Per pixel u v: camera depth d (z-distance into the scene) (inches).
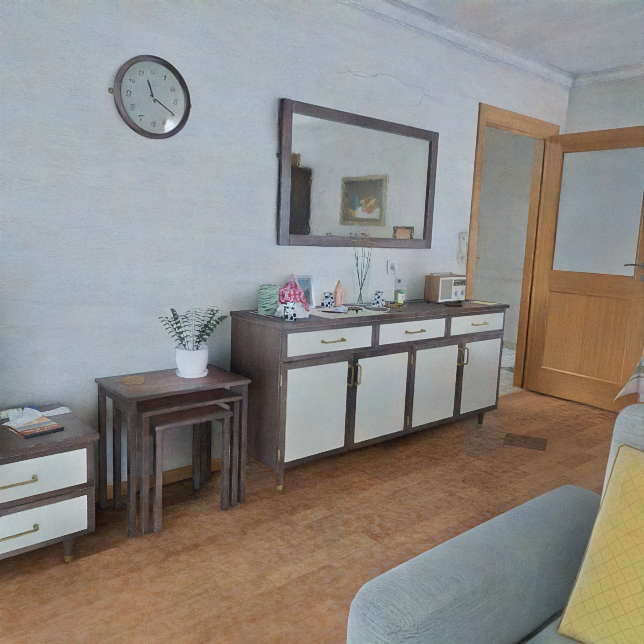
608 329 174.20
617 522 46.63
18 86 88.40
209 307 114.61
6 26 86.39
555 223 184.85
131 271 103.48
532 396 188.60
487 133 274.30
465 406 144.61
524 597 48.47
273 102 117.78
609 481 50.47
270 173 119.59
